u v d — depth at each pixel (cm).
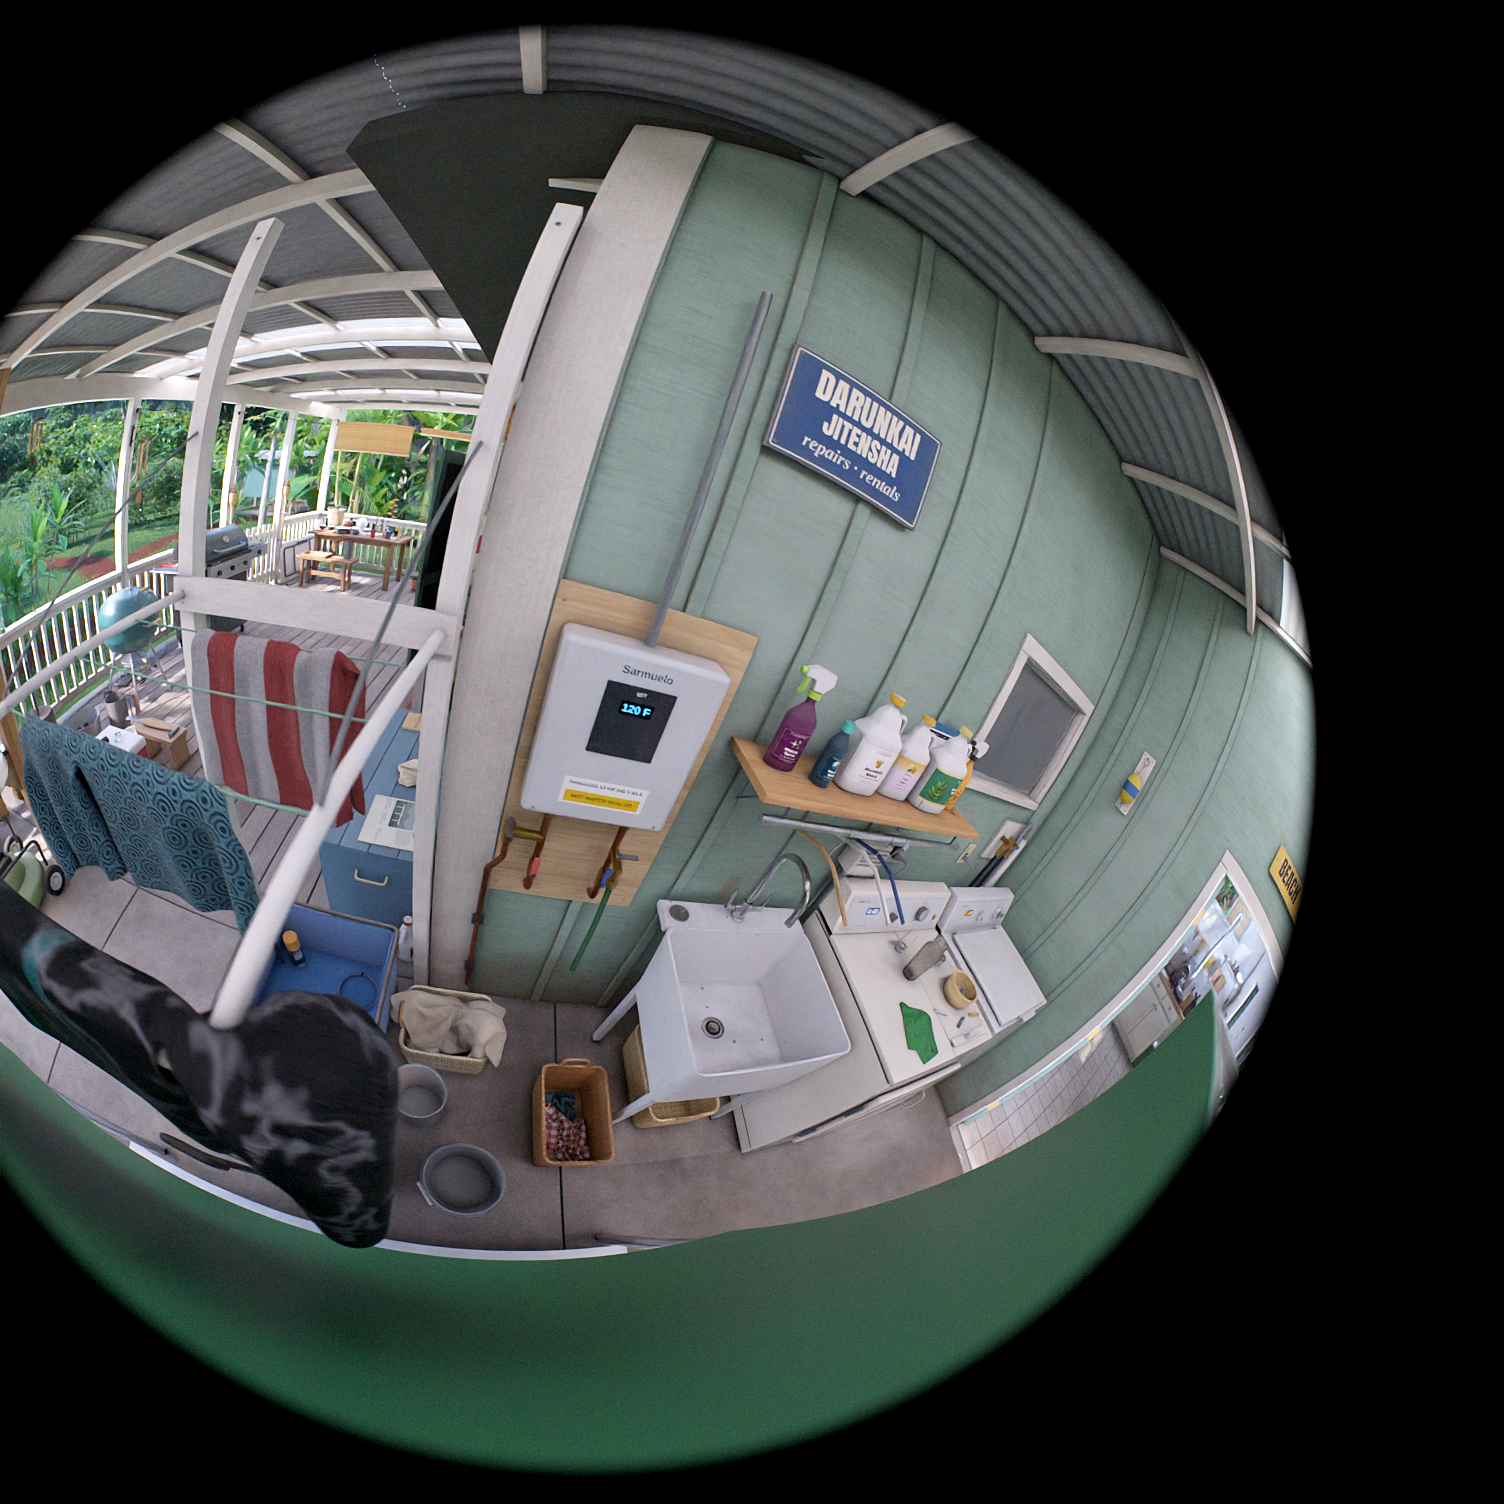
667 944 125.1
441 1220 88.4
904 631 96.7
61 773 30.7
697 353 62.9
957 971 117.6
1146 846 84.7
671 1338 9.8
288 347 180.5
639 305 55.9
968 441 67.2
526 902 141.1
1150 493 48.9
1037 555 81.9
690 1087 96.4
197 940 139.3
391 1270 24.8
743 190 36.2
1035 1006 110.9
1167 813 74.7
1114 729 112.9
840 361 61.2
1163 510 47.6
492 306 136.9
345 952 142.5
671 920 132.5
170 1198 15.8
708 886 142.6
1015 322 40.2
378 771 197.3
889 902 135.6
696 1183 118.5
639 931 153.9
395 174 32.9
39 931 13.3
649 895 142.7
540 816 119.5
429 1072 120.0
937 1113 143.6
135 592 200.2
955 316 46.7
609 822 108.7
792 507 80.7
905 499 75.6
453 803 115.3
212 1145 22.9
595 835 124.4
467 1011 141.5
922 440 67.1
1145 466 41.1
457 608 81.9
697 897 145.4
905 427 66.0
